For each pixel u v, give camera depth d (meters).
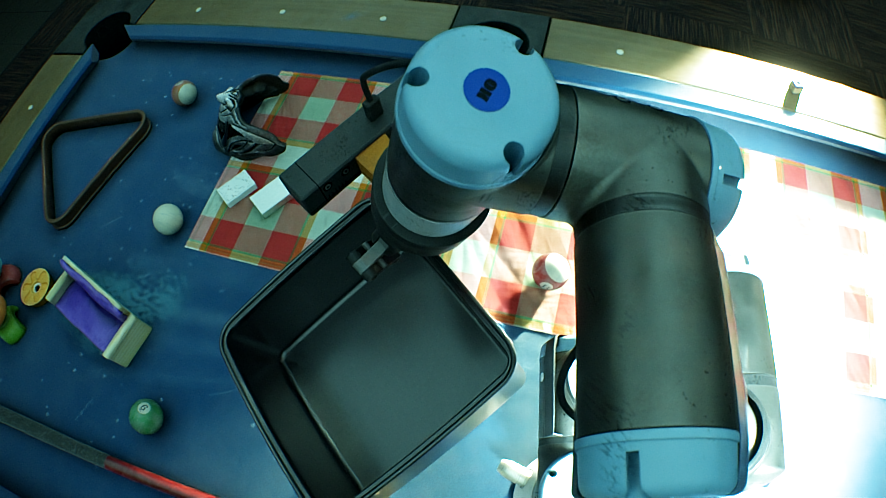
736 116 0.932
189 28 1.141
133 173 0.996
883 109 0.928
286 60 1.113
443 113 0.192
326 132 1.004
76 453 0.712
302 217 0.918
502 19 1.067
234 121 0.928
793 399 0.722
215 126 1.036
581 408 0.198
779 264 0.827
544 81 0.201
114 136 1.052
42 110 1.066
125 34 1.288
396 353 0.539
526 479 0.653
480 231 0.886
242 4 1.163
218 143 0.986
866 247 0.829
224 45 1.158
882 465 0.657
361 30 1.078
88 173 1.008
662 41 1.024
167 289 0.868
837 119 0.917
